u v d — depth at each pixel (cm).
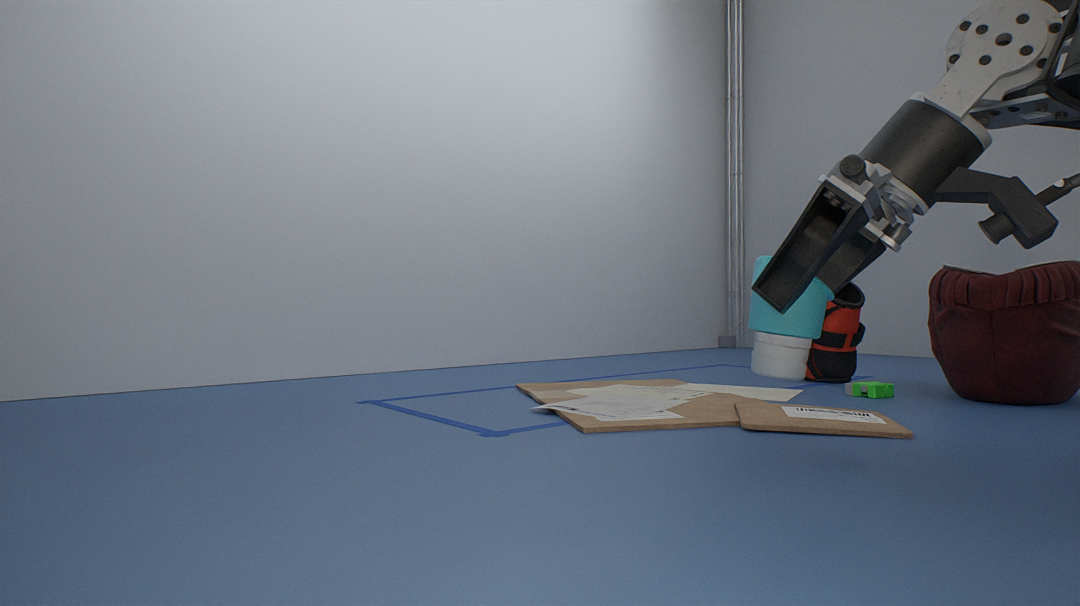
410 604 22.5
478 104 109.1
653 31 137.1
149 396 73.8
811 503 33.7
